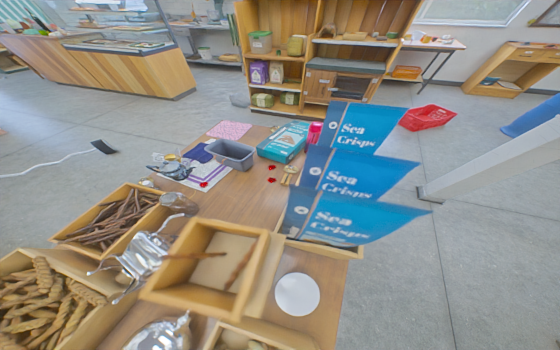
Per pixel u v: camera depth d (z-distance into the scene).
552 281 1.076
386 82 3.419
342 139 0.515
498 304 0.997
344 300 1.009
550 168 1.763
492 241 1.248
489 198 1.507
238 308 0.175
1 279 0.439
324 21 1.748
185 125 2.321
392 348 0.874
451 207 1.444
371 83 1.739
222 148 0.834
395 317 0.957
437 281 1.076
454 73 3.111
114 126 2.302
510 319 0.951
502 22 2.471
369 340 0.894
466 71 3.039
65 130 2.236
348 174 0.344
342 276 0.528
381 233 0.294
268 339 0.355
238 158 0.880
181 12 3.458
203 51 3.581
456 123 2.361
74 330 0.353
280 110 2.386
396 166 0.299
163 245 0.470
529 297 1.020
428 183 1.478
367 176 0.334
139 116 2.486
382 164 0.306
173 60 2.521
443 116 2.292
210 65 4.191
